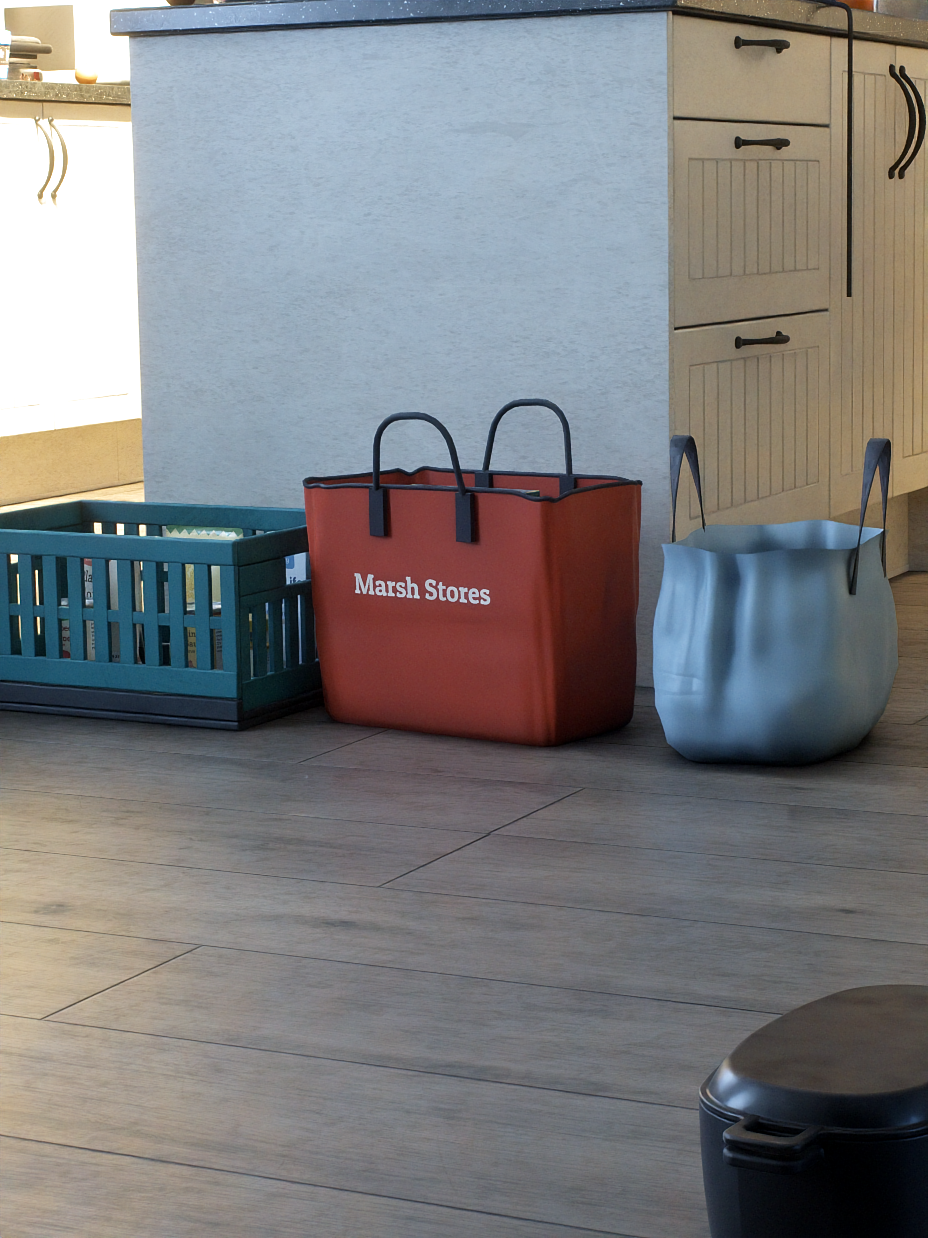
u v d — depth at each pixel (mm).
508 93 3671
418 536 3358
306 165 3819
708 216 3719
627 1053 2109
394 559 3383
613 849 2775
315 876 2684
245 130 3854
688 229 3661
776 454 3999
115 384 6388
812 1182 1560
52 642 3552
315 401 3864
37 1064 2107
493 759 3236
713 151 3723
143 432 3996
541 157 3663
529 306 3700
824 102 4104
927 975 2307
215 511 3813
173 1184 1843
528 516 3253
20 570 3561
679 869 2688
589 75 3617
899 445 4507
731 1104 1593
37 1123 1971
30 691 3578
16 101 5997
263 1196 1818
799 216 4033
